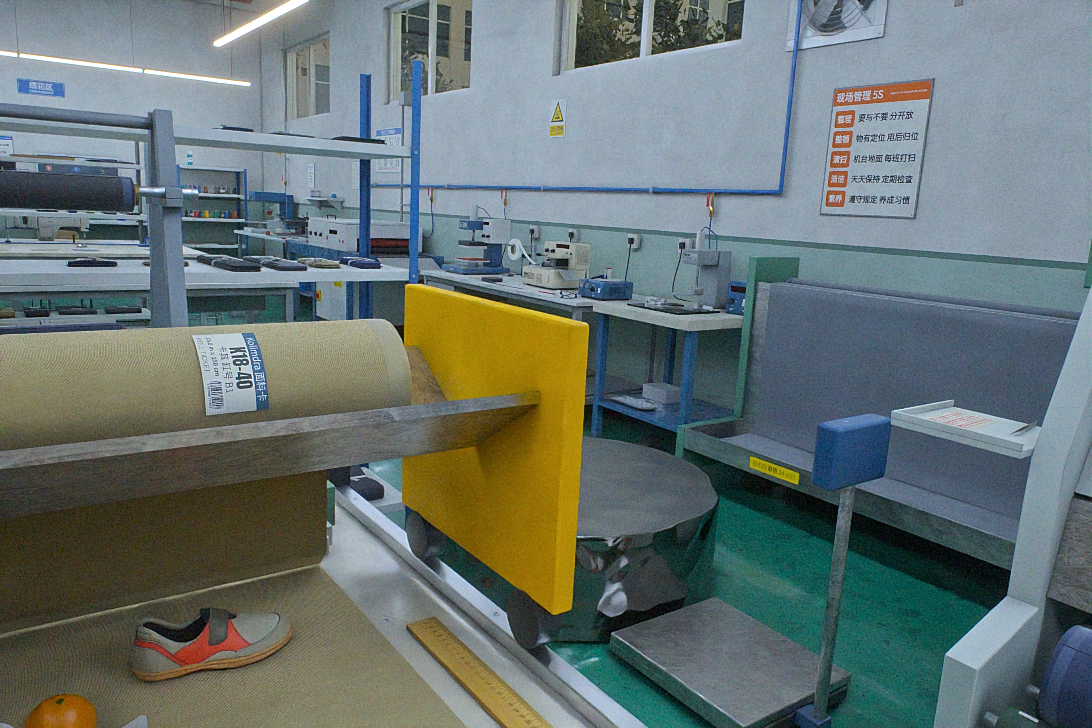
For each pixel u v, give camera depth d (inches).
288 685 29.96
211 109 439.12
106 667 30.51
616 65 212.02
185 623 31.29
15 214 264.61
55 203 72.56
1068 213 125.02
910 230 146.19
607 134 212.81
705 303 179.05
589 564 94.83
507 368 31.62
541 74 234.87
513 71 246.55
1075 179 123.90
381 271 115.20
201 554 35.36
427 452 32.53
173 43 422.62
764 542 129.64
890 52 146.84
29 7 384.71
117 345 24.91
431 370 36.99
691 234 190.64
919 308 129.14
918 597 113.21
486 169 263.46
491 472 33.22
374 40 326.28
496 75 254.48
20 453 20.50
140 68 360.59
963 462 125.16
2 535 30.76
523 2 239.61
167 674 29.69
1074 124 123.47
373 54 328.04
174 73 368.79
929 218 143.13
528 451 30.82
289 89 425.25
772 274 158.25
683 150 190.78
